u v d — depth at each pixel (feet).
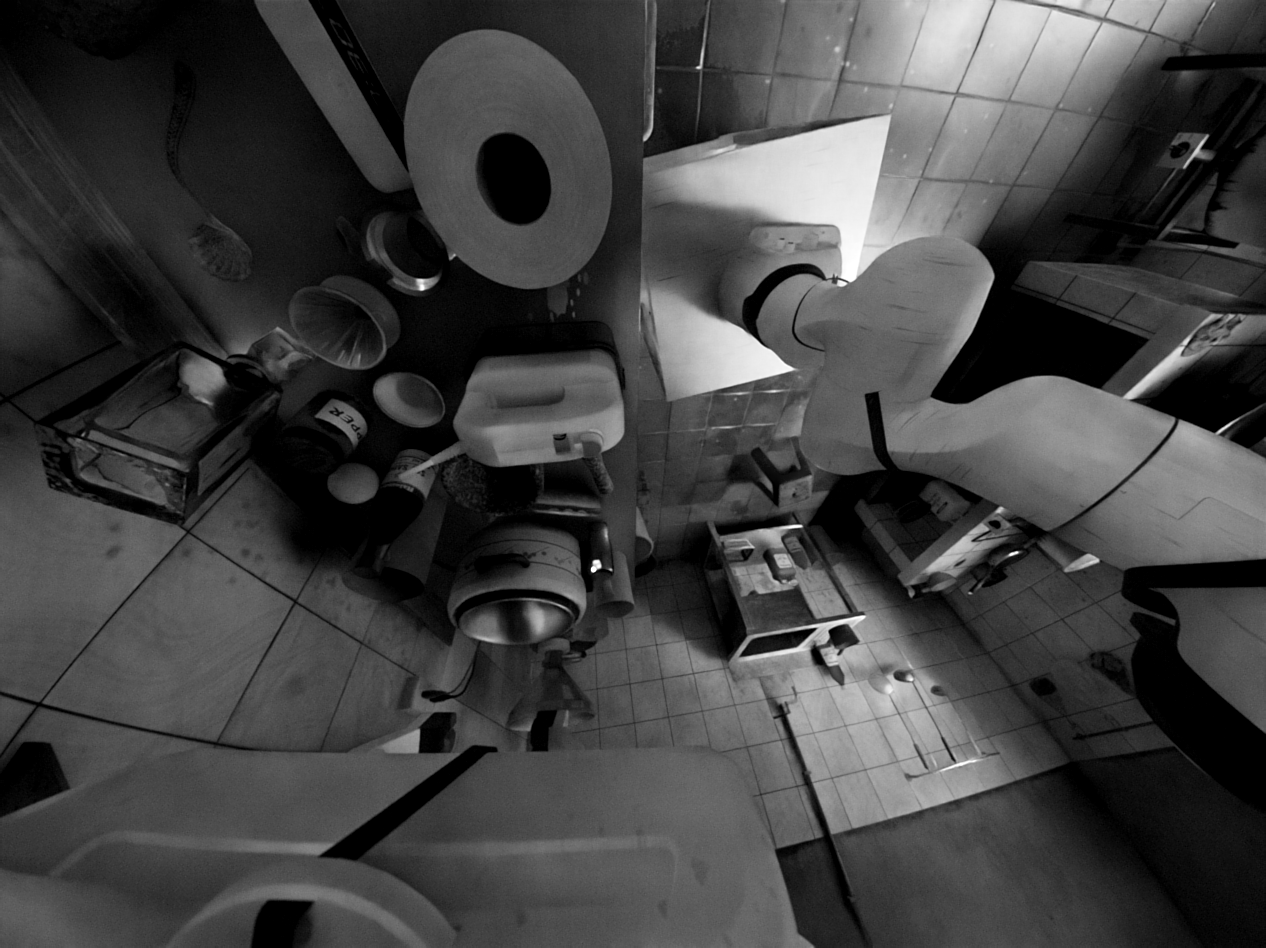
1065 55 2.885
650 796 0.306
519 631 2.655
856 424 1.132
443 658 3.280
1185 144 2.900
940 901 4.414
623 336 1.670
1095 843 4.747
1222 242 3.349
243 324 1.372
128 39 0.751
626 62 1.032
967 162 3.435
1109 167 3.602
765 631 5.660
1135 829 4.686
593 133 0.627
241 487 1.535
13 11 0.700
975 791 5.292
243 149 1.021
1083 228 4.072
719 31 2.591
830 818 5.099
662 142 3.037
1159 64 2.963
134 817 0.245
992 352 5.056
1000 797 5.222
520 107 0.587
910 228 3.839
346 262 1.287
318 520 1.875
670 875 0.239
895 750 5.726
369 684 2.242
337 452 1.497
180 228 1.123
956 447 0.910
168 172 1.019
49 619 0.889
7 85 0.760
